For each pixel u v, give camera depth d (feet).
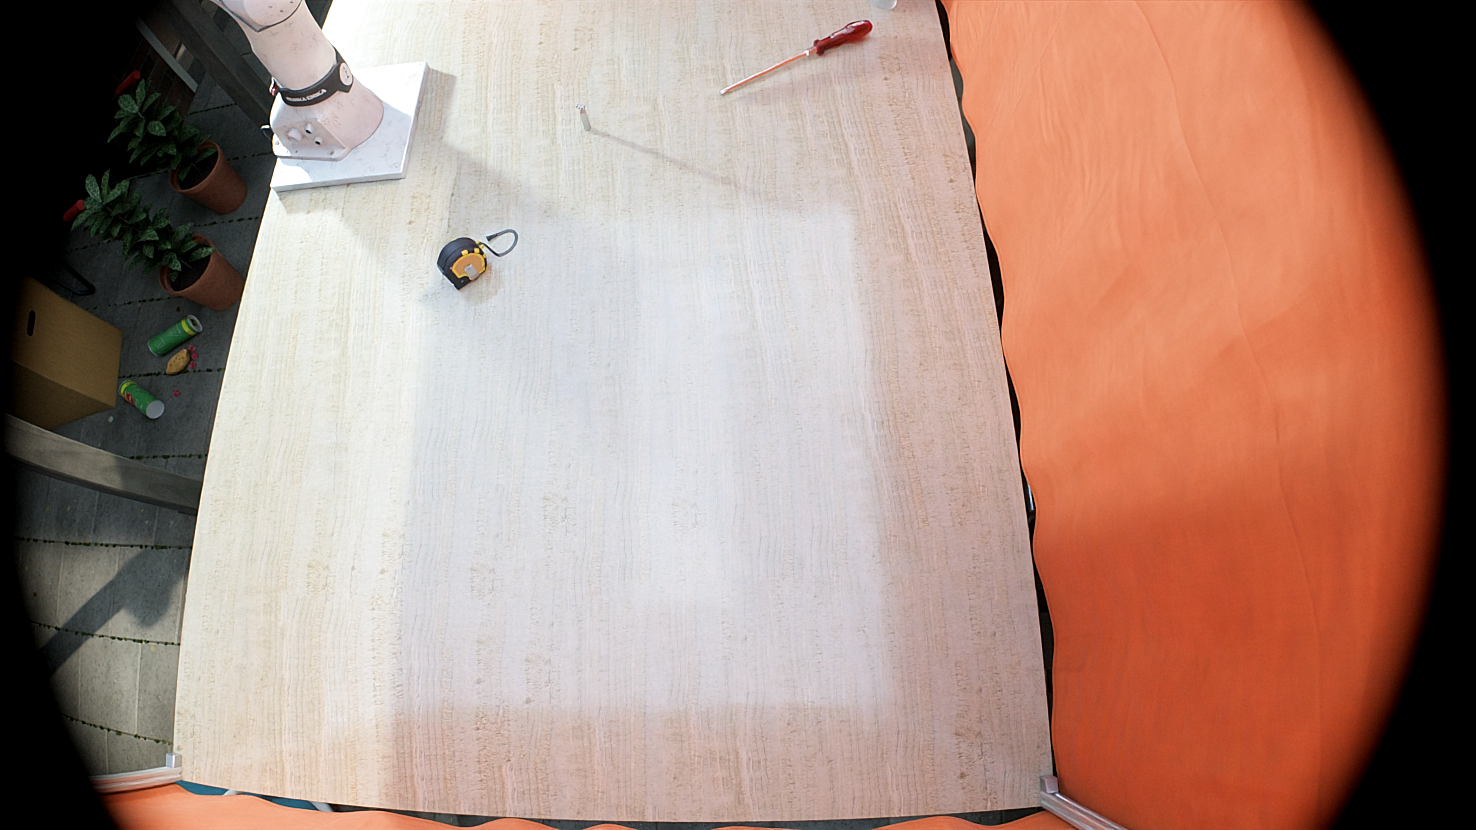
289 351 3.246
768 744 2.652
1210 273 1.668
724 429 3.048
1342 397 1.237
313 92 3.148
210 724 2.713
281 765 2.660
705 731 2.674
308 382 3.190
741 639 2.776
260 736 2.698
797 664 2.740
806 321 3.194
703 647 2.772
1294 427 1.384
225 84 5.852
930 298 3.209
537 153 3.541
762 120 3.554
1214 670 1.672
